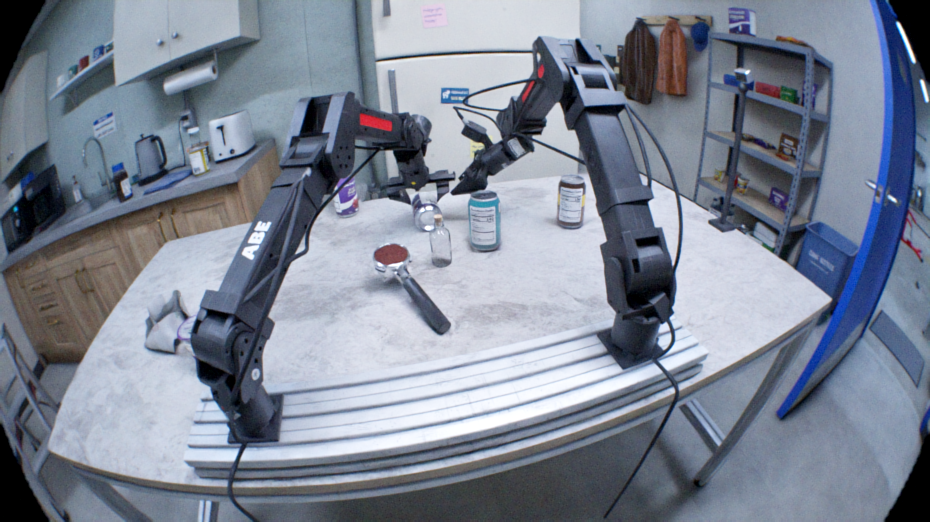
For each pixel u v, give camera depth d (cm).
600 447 115.7
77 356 135.9
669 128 290.5
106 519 62.3
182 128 150.2
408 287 61.2
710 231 81.6
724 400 122.6
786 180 179.5
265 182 151.2
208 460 31.1
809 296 54.9
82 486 68.6
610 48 341.8
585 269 70.1
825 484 69.7
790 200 151.2
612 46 337.2
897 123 44.9
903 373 85.8
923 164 286.2
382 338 56.2
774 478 84.4
